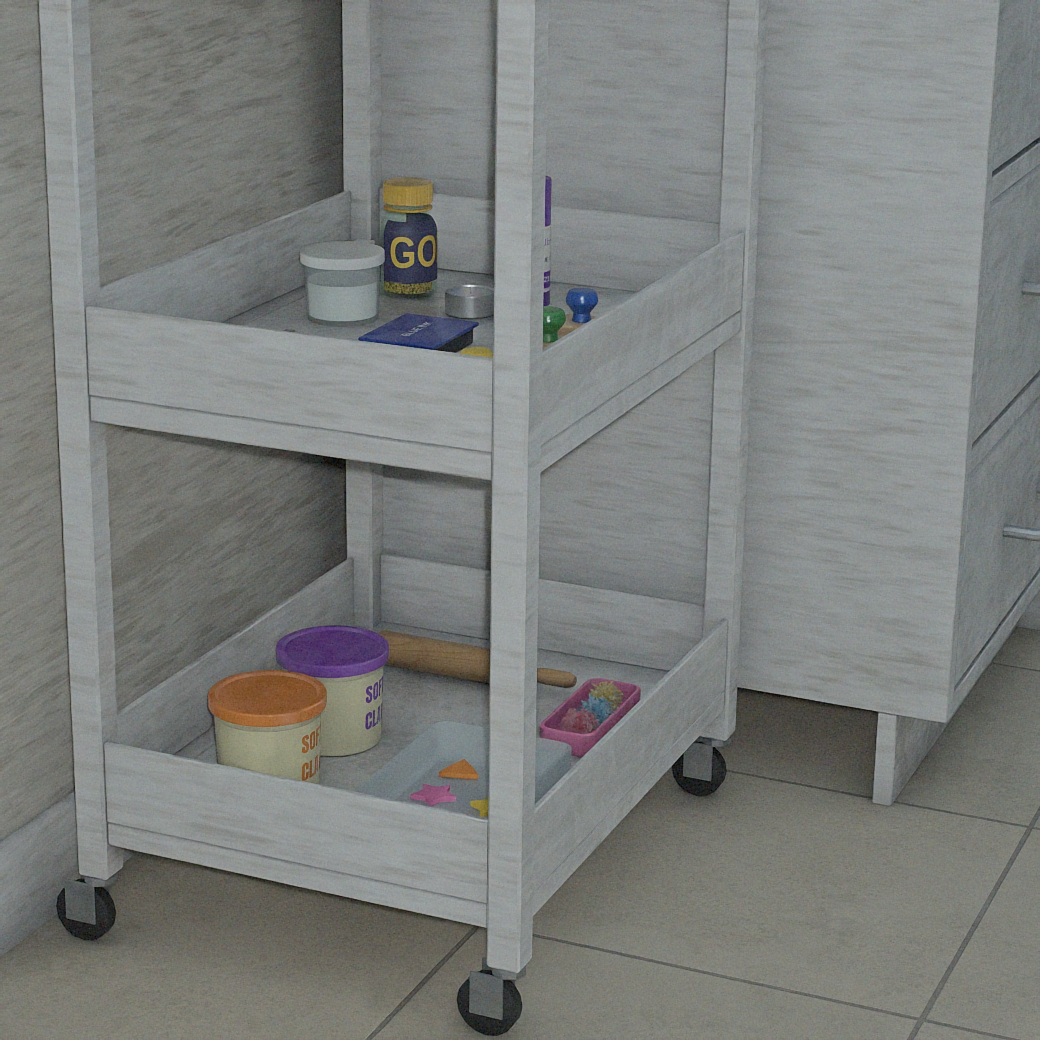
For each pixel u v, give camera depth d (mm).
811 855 1976
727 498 1979
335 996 1760
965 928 1867
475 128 2032
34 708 1826
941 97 1875
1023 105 1965
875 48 1884
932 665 2011
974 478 1992
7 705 1793
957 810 2056
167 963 1800
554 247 1993
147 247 1879
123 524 1904
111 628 1755
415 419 1592
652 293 1741
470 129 2034
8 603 1776
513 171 1512
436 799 1811
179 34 1878
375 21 1993
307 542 2189
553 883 1726
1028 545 2236
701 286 1835
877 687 2035
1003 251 1973
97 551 1724
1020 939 1852
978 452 1988
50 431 1794
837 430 1985
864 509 1995
